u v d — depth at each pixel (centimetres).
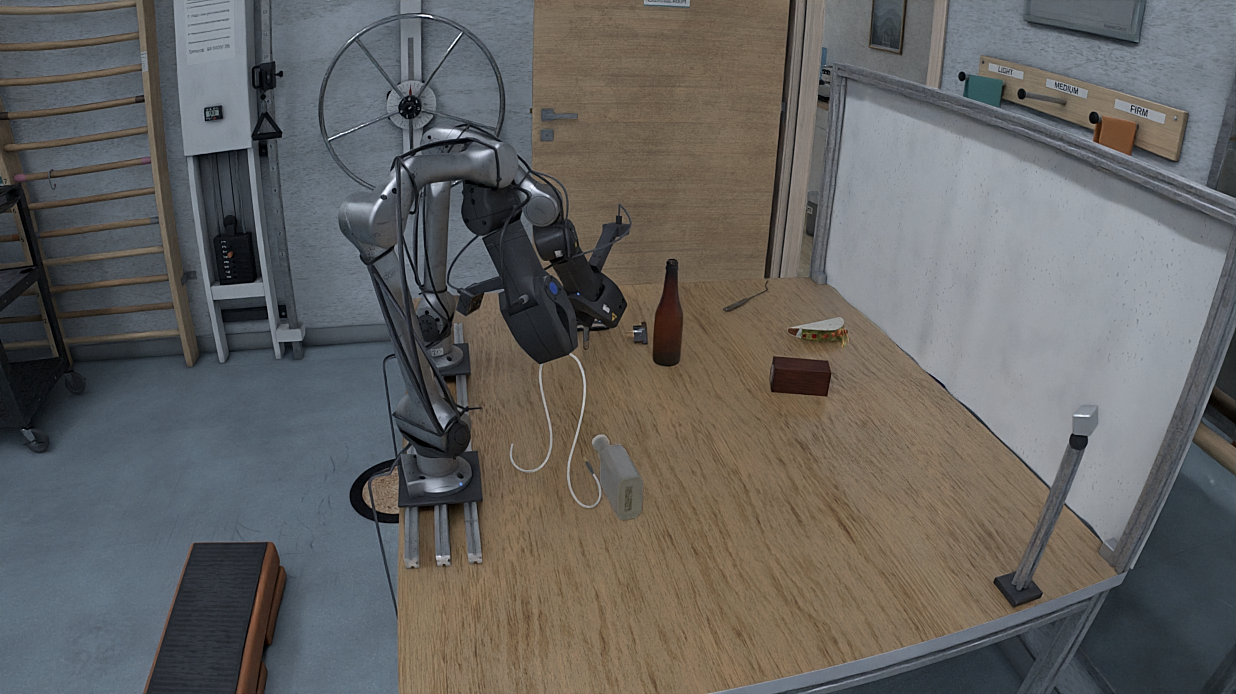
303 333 333.9
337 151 311.1
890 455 132.5
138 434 269.0
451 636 91.1
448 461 113.6
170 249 296.6
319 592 206.1
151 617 184.3
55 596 183.5
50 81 249.1
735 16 304.6
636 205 336.5
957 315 150.6
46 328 294.1
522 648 90.3
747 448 133.5
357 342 353.5
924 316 162.6
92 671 162.2
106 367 317.3
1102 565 103.5
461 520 112.3
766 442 135.4
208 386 308.4
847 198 193.3
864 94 177.4
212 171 291.3
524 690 84.2
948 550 108.9
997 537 111.3
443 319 144.4
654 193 335.6
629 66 306.7
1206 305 86.3
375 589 210.2
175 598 176.0
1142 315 99.5
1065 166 113.2
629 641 92.5
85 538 208.9
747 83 319.9
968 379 148.0
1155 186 90.2
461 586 99.5
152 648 173.9
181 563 207.4
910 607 98.1
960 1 195.4
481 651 89.3
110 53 261.5
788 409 146.0
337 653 185.9
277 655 181.5
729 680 87.0
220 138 279.9
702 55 310.3
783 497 120.9
